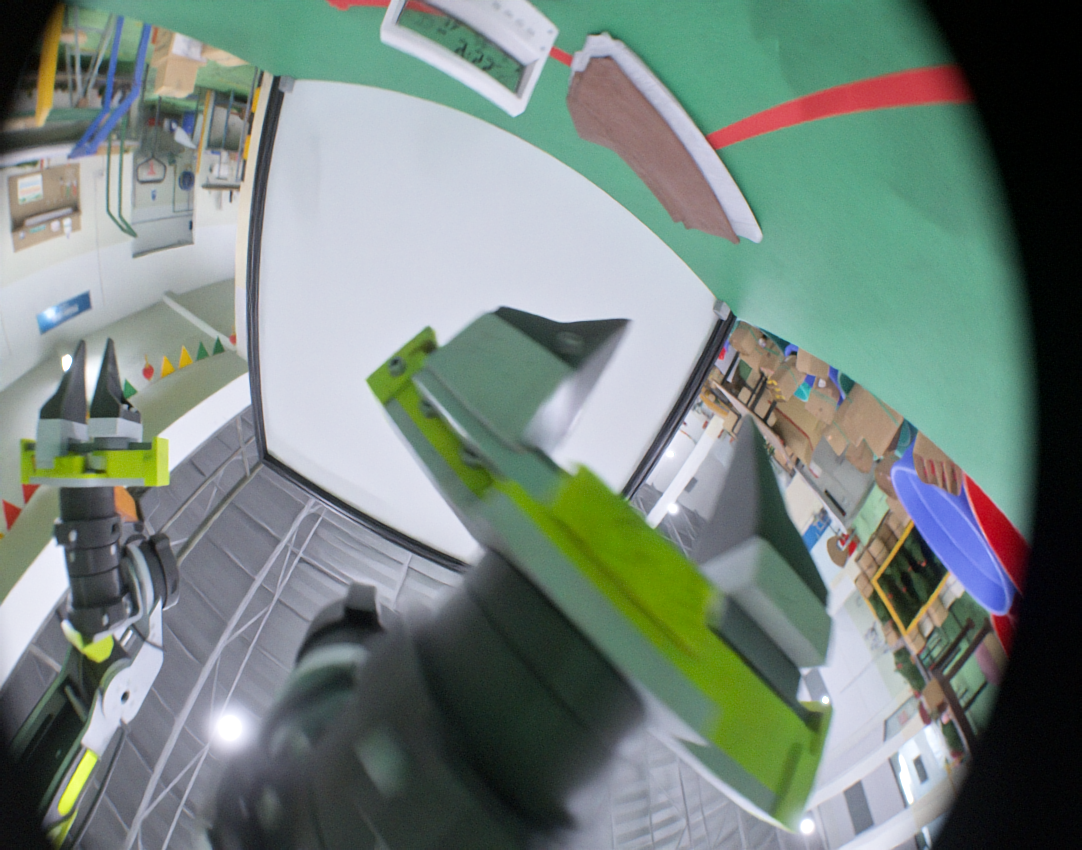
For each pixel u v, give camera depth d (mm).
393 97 358
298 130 370
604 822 3890
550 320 89
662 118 154
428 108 371
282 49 197
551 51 162
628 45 114
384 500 790
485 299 526
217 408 1815
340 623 89
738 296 361
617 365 557
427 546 856
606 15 98
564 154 368
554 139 336
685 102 129
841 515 1255
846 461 1293
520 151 401
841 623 5411
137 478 91
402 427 79
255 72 1250
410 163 419
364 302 542
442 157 413
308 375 629
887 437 238
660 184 258
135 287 1590
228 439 6616
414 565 7436
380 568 6895
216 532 4849
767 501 50
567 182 417
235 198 3002
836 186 61
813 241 118
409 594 6800
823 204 82
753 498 53
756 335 1126
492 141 396
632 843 3417
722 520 66
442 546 854
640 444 635
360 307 547
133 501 110
